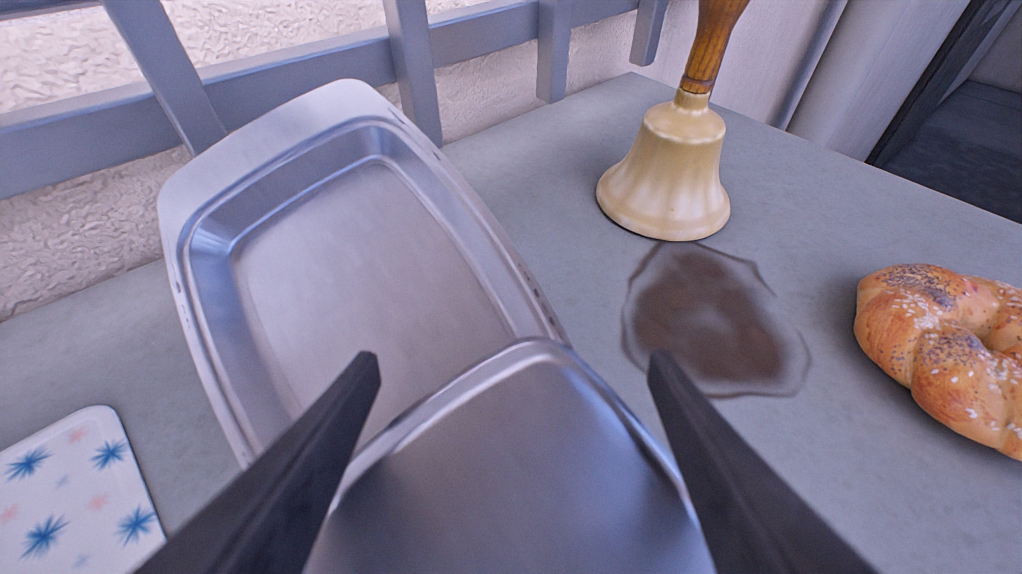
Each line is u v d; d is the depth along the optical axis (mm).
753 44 597
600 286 228
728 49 558
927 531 151
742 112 703
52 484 156
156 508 153
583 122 349
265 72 196
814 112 737
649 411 180
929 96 1885
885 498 158
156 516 150
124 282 225
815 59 791
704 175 241
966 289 191
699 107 228
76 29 182
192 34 207
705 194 247
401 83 235
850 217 270
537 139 330
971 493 160
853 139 1463
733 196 284
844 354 201
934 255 248
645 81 405
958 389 165
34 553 142
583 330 208
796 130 772
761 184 293
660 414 99
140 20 149
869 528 151
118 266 240
